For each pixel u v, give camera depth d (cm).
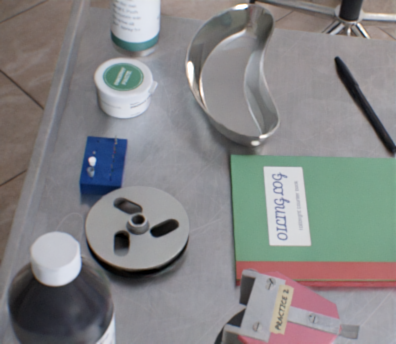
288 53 105.1
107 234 83.9
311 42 106.8
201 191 90.5
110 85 93.7
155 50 102.7
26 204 82.7
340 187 91.6
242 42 104.9
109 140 91.3
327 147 96.4
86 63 100.1
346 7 212.3
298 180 91.6
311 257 85.7
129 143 93.4
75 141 92.7
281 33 107.2
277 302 72.6
